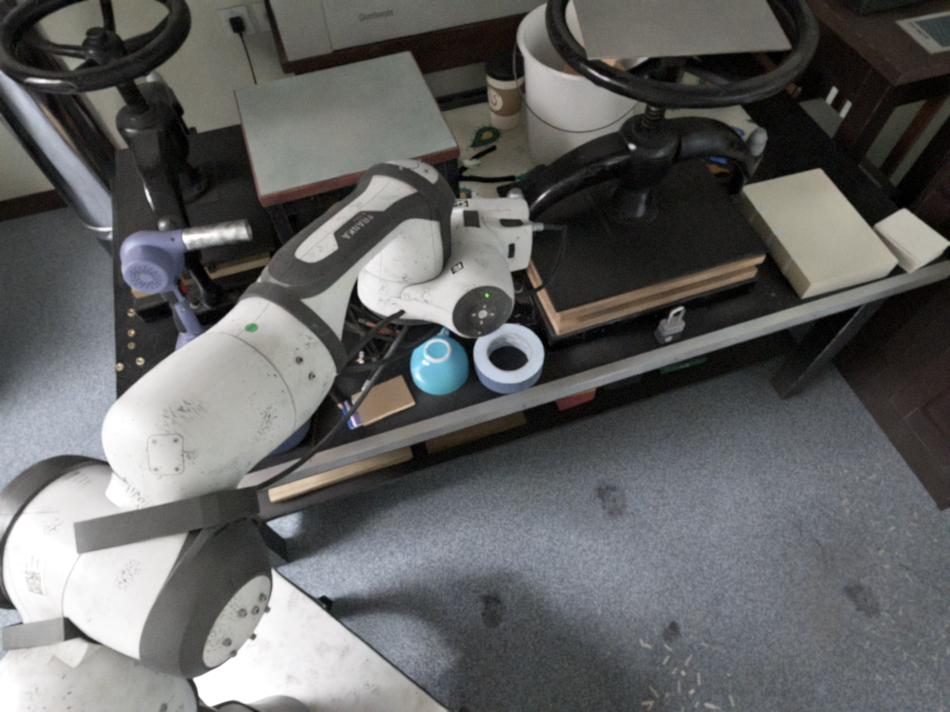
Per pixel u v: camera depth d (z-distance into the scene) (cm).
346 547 150.8
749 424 167.4
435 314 67.3
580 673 136.2
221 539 42.6
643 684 135.0
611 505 155.9
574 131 122.1
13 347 181.7
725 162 135.7
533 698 133.7
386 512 155.3
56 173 146.6
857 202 130.5
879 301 133.6
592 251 105.9
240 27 180.2
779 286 118.9
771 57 262.3
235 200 114.9
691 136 96.6
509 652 138.4
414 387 107.8
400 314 67.6
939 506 154.2
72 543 41.5
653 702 133.2
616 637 139.9
